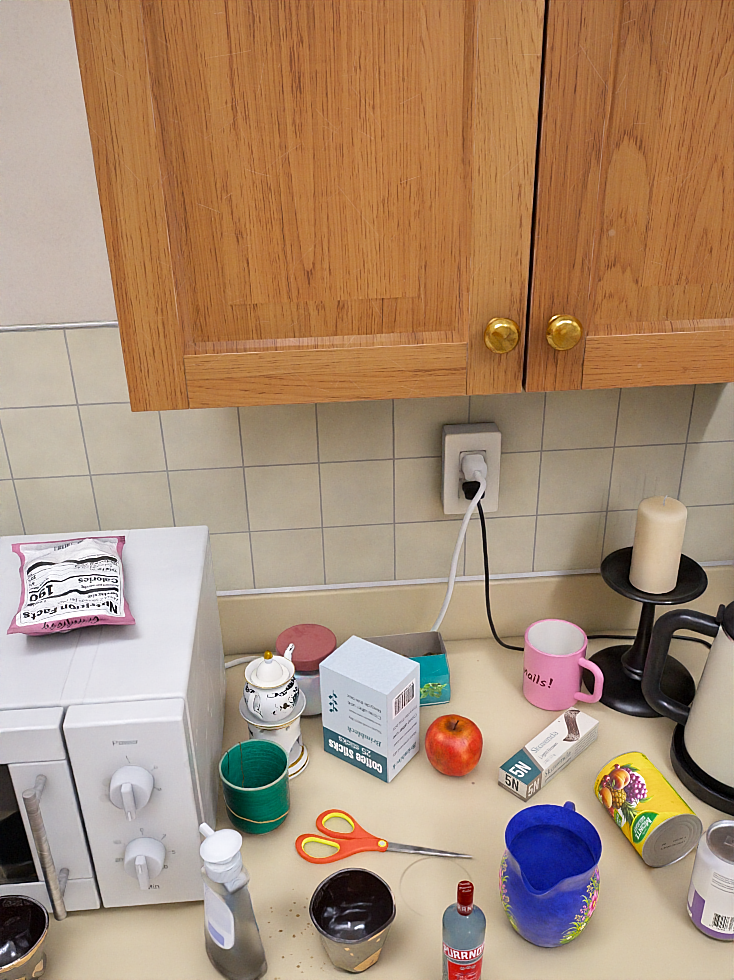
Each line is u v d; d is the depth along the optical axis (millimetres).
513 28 785
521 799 1154
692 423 1299
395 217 851
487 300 893
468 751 1153
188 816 962
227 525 1319
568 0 778
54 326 1167
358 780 1189
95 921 1021
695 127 834
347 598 1378
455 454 1254
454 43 793
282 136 812
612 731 1255
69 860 978
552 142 830
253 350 900
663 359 935
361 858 1085
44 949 993
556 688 1268
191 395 915
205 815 1025
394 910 946
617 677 1323
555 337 882
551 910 928
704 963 963
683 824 1045
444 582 1387
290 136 812
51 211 1114
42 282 1152
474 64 796
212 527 1319
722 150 845
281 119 805
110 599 1010
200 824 989
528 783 1140
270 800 1078
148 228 838
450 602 1396
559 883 905
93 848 973
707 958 968
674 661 1357
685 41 800
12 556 1153
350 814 1142
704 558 1407
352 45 782
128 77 780
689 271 896
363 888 991
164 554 1150
